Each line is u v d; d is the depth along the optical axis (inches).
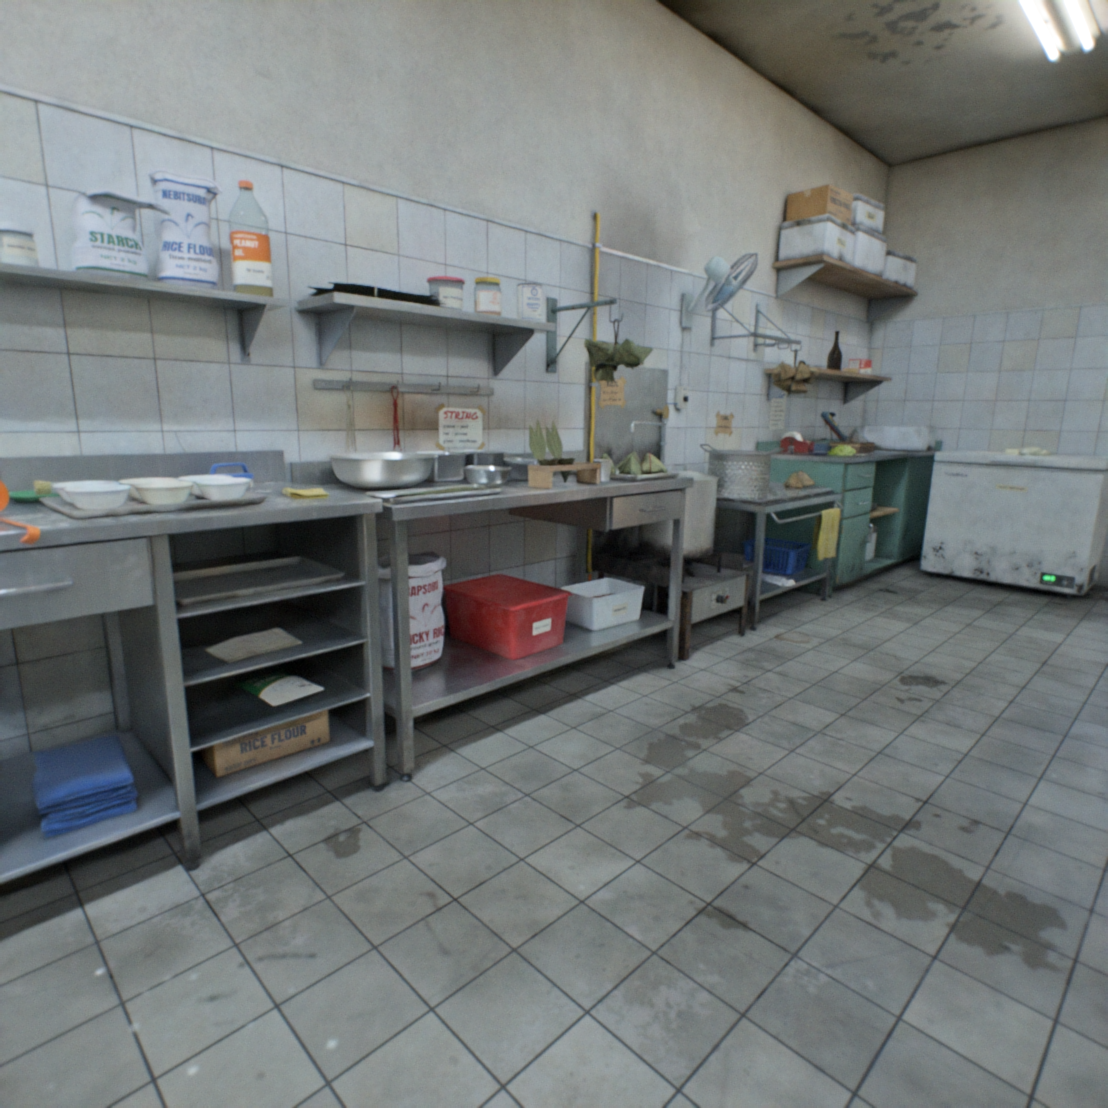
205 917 56.60
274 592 65.85
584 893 60.07
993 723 94.88
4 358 65.33
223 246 77.25
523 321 96.30
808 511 160.84
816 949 54.11
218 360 78.74
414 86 90.46
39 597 50.37
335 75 83.03
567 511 100.74
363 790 75.90
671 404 141.32
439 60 92.42
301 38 79.64
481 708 97.38
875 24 126.05
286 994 49.25
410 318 89.11
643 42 119.20
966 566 174.50
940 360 194.59
